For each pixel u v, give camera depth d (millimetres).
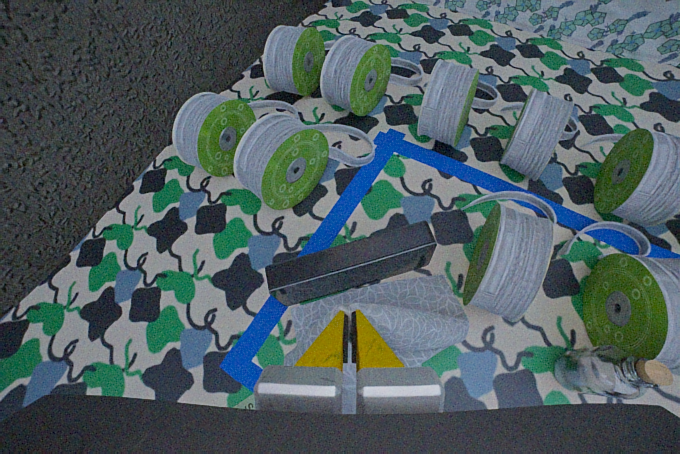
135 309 345
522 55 499
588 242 335
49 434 50
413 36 543
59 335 337
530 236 244
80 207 576
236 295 345
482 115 438
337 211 383
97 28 472
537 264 233
